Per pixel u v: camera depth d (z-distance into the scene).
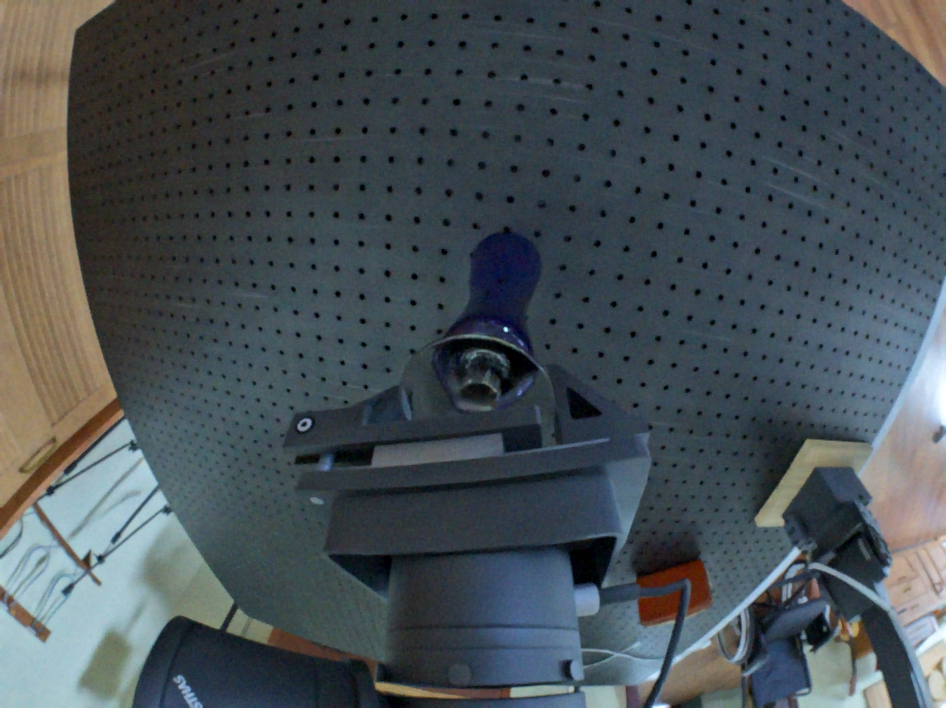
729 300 0.313
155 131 0.292
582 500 0.094
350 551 0.093
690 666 2.826
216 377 0.436
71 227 0.617
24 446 0.512
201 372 0.437
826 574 0.255
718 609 0.572
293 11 0.235
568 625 0.084
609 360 0.358
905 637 0.133
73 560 0.938
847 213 0.249
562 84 0.253
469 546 0.090
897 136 0.193
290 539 0.589
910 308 0.269
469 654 0.071
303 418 0.130
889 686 0.117
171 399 0.474
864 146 0.213
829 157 0.231
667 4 0.204
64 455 0.628
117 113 0.280
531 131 0.275
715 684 3.282
